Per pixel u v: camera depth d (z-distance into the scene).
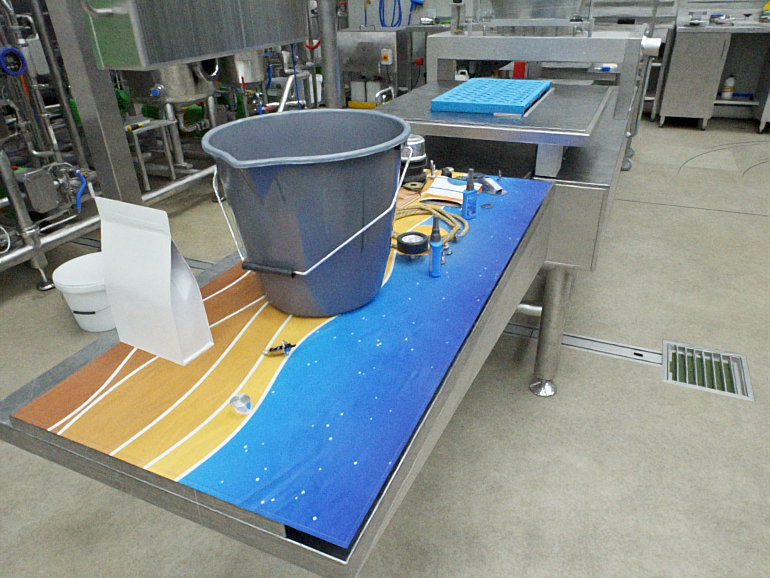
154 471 0.607
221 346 0.814
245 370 0.762
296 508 0.559
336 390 0.719
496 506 1.580
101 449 0.638
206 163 4.743
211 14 1.160
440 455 1.755
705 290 2.616
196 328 0.781
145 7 1.009
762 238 3.105
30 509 1.617
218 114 4.131
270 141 0.939
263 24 1.318
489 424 1.871
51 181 2.863
